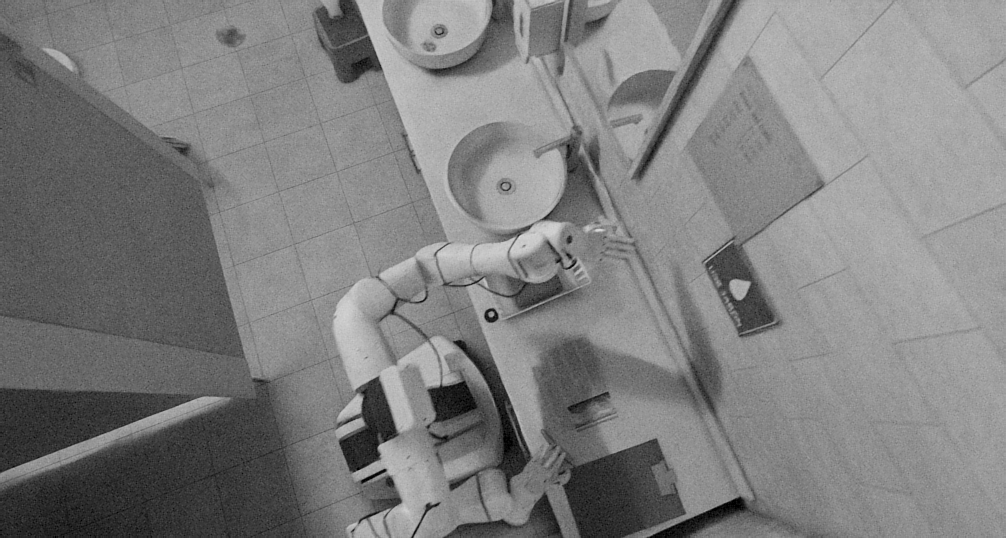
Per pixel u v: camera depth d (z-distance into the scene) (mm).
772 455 1301
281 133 2703
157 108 2740
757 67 834
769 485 1385
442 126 1910
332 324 2438
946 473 772
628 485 1584
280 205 2596
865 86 658
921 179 632
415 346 2413
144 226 1879
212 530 2204
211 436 2304
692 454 1611
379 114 2733
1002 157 538
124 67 2805
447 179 1701
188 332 1900
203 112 2734
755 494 1500
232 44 2846
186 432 2308
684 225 1300
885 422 856
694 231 1260
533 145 1828
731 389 1392
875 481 940
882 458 897
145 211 1923
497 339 1704
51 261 1390
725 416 1501
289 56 2827
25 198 1387
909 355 753
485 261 1239
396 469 1012
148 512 2222
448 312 2455
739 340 1244
